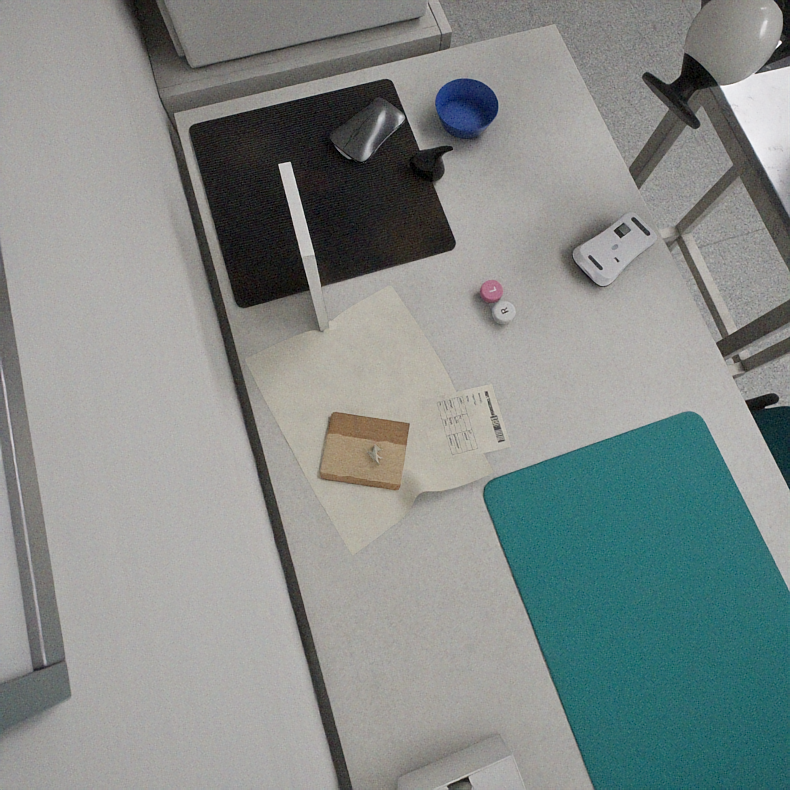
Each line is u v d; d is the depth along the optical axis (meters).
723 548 0.647
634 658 0.612
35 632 0.170
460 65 0.828
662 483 0.666
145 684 0.238
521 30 1.786
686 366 0.710
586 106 0.815
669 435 0.682
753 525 0.656
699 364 0.712
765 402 1.023
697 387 0.703
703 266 1.423
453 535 0.644
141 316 0.394
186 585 0.322
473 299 0.726
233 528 0.472
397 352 0.702
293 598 0.655
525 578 0.631
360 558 0.634
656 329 0.723
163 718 0.245
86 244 0.329
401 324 0.712
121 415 0.303
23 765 0.155
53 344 0.249
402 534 0.642
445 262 0.739
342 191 0.759
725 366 0.712
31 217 0.266
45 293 0.256
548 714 0.597
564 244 0.752
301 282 0.721
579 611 0.623
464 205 0.763
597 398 0.695
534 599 0.625
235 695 0.349
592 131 0.804
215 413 0.539
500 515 0.649
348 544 0.637
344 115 0.793
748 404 1.020
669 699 0.602
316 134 0.783
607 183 0.781
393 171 0.771
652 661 0.612
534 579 0.631
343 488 0.654
